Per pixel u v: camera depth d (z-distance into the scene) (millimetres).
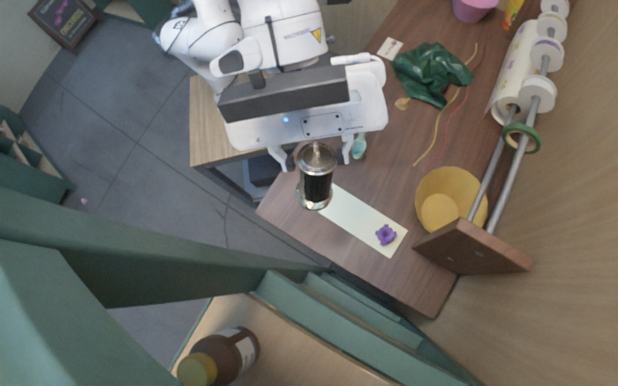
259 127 365
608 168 295
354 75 318
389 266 744
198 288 203
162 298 164
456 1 823
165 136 1871
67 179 1849
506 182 461
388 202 785
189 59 714
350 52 1740
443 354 446
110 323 68
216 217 1684
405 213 772
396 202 782
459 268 631
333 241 778
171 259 156
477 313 506
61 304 59
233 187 1279
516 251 381
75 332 54
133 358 62
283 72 306
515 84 636
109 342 61
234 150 974
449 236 456
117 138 1935
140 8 1944
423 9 933
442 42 889
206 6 605
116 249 114
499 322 409
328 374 286
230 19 641
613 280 211
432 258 706
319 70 267
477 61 857
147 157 1852
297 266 570
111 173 1867
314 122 355
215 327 312
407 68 825
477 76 844
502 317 409
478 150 787
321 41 299
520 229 513
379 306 907
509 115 651
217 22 623
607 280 220
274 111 279
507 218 608
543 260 378
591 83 415
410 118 835
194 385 198
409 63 818
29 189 1494
